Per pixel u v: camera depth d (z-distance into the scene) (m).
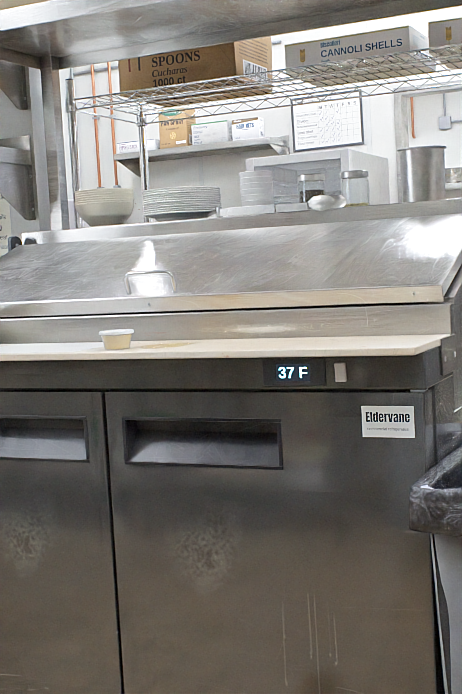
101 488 1.856
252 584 1.744
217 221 2.353
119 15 2.368
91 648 1.898
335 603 1.682
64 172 2.803
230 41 2.561
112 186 7.401
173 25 2.494
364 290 1.802
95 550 1.874
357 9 2.425
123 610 1.860
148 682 1.852
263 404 1.704
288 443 1.691
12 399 1.922
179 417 1.773
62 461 1.885
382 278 1.827
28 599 1.950
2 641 1.986
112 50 2.714
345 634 1.680
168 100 2.911
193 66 2.729
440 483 1.540
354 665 1.678
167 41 2.643
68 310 2.075
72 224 3.312
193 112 6.856
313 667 1.710
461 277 1.845
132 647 1.860
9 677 1.987
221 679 1.787
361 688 1.677
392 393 1.608
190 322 1.956
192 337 1.957
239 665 1.769
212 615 1.783
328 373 1.654
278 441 1.697
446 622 1.489
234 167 6.982
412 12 2.363
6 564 1.964
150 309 1.996
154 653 1.841
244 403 1.718
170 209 2.418
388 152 6.521
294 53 2.618
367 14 2.416
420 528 1.465
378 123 6.531
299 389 1.681
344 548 1.666
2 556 1.967
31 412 1.906
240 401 1.721
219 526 1.760
